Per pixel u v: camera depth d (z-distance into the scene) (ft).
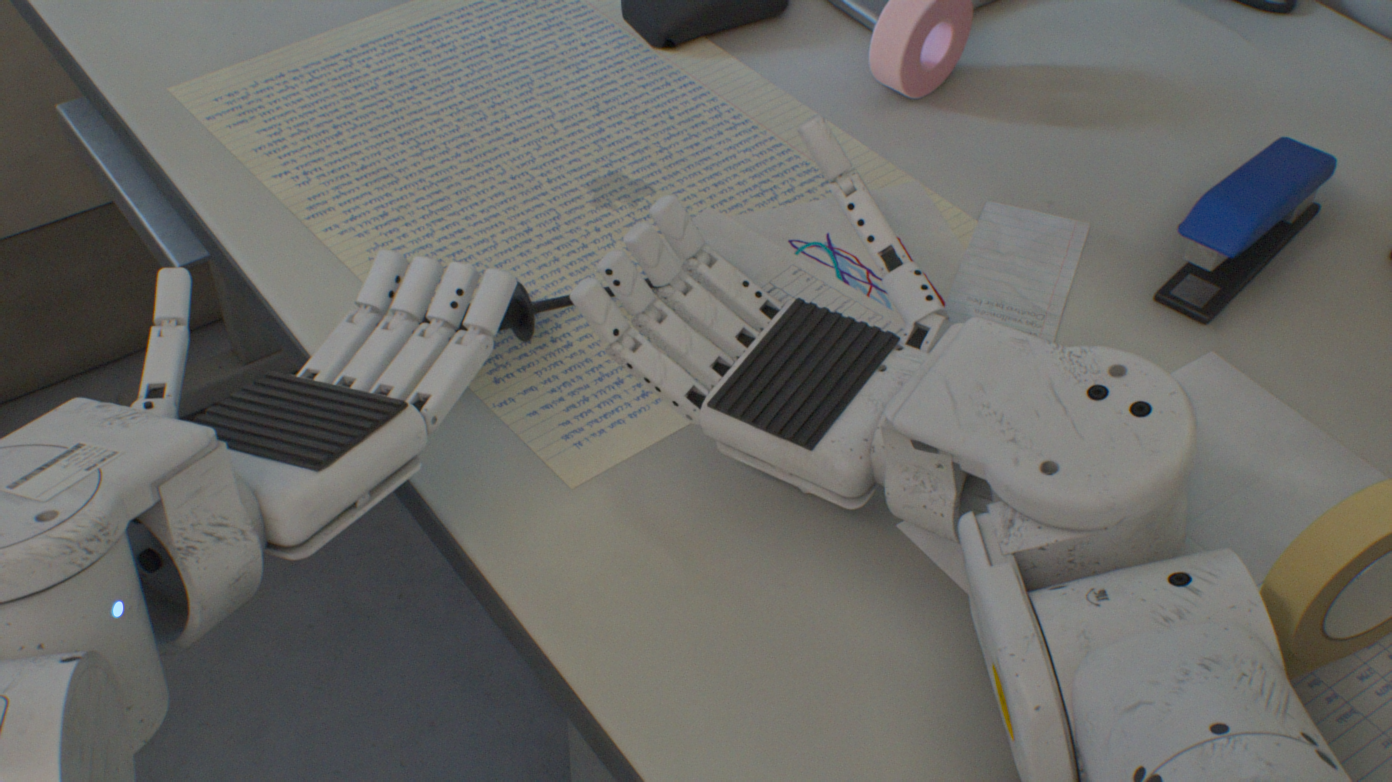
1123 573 1.956
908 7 3.072
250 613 5.247
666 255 2.444
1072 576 2.048
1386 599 2.220
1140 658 1.819
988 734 2.138
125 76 3.246
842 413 2.293
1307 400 2.603
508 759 4.855
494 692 5.030
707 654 2.228
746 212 2.947
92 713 1.602
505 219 2.925
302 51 3.319
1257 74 3.290
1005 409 2.051
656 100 3.206
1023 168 3.053
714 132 3.129
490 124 3.140
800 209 2.952
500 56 3.315
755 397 2.335
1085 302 2.774
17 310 5.719
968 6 3.165
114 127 3.219
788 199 2.976
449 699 5.010
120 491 1.757
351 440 2.083
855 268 2.831
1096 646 1.871
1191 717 1.681
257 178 3.007
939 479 2.135
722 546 2.369
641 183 3.008
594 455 2.499
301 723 4.944
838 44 3.363
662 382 2.396
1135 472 1.944
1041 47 3.360
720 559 2.351
